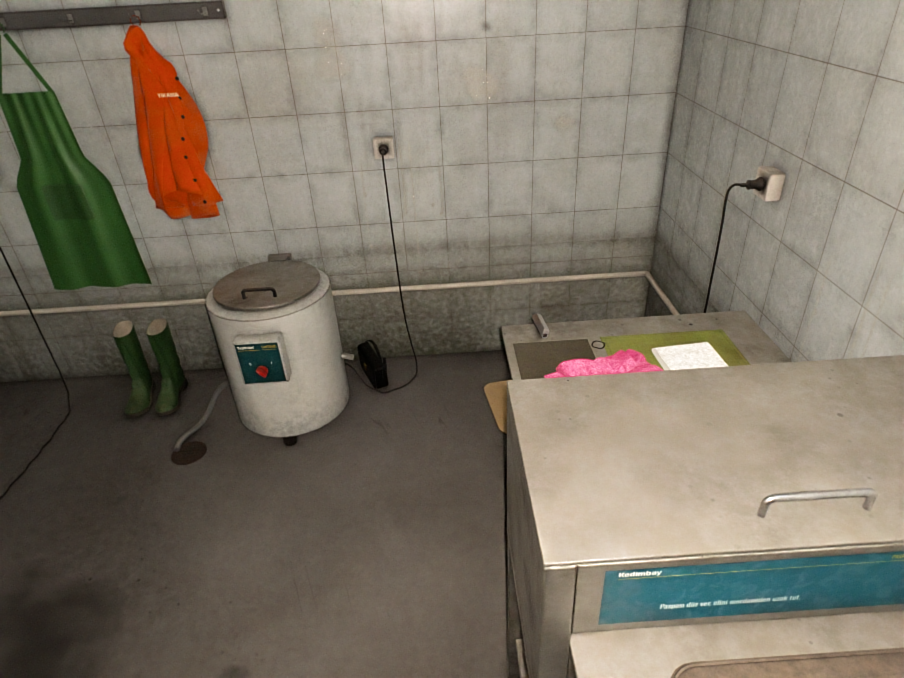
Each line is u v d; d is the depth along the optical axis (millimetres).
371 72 2458
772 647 953
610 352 1664
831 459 1001
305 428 2583
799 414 1099
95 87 2442
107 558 2189
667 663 940
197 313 3012
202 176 2560
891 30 1353
